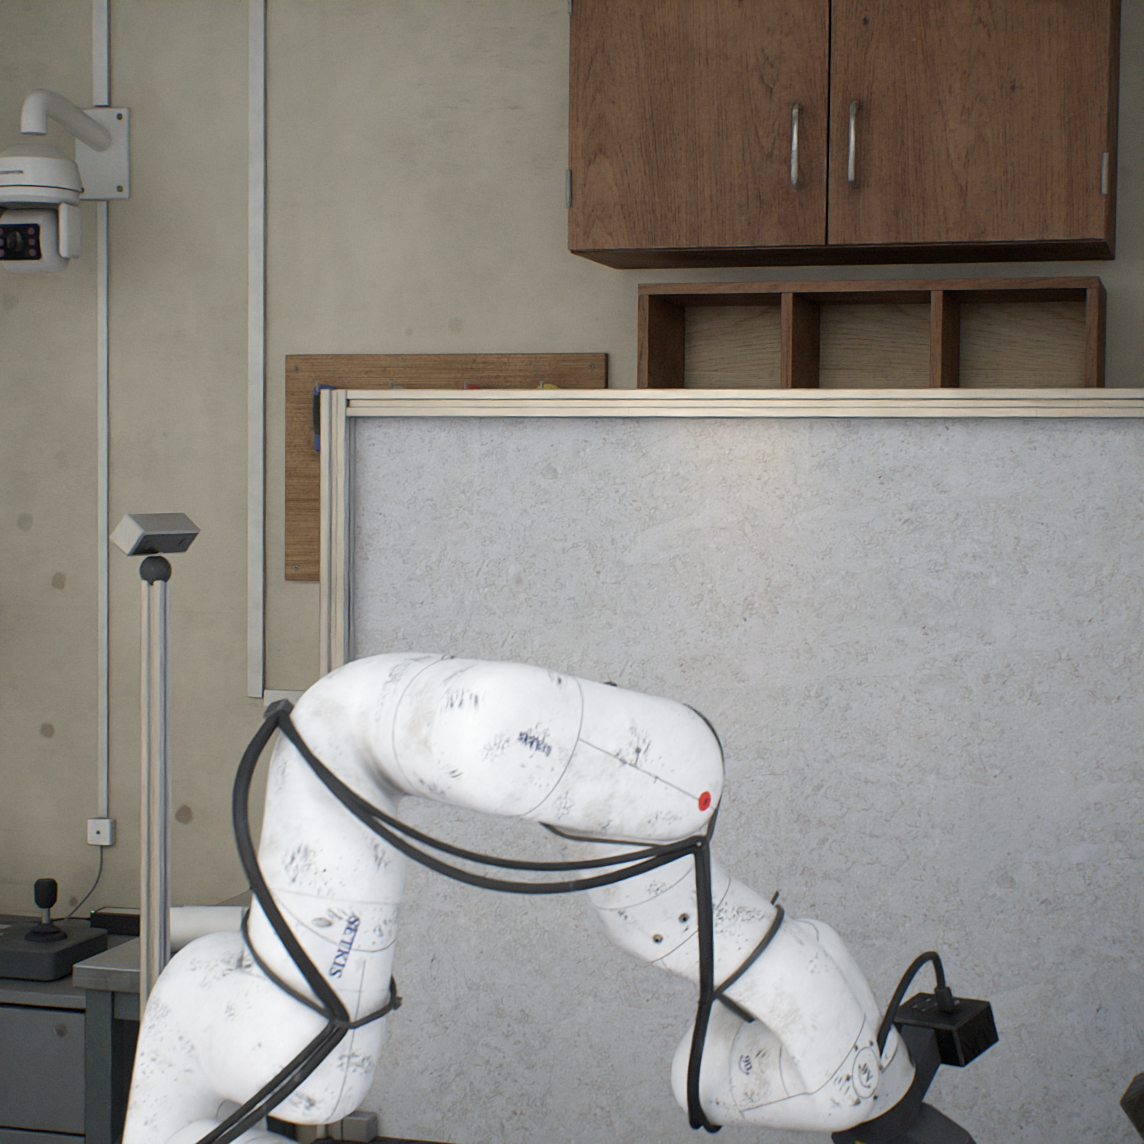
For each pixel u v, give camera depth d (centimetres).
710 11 284.6
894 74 278.3
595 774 122.9
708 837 129.2
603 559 232.1
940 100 276.9
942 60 276.6
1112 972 219.5
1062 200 273.2
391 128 325.0
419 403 234.5
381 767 126.5
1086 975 220.2
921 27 277.1
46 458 343.3
